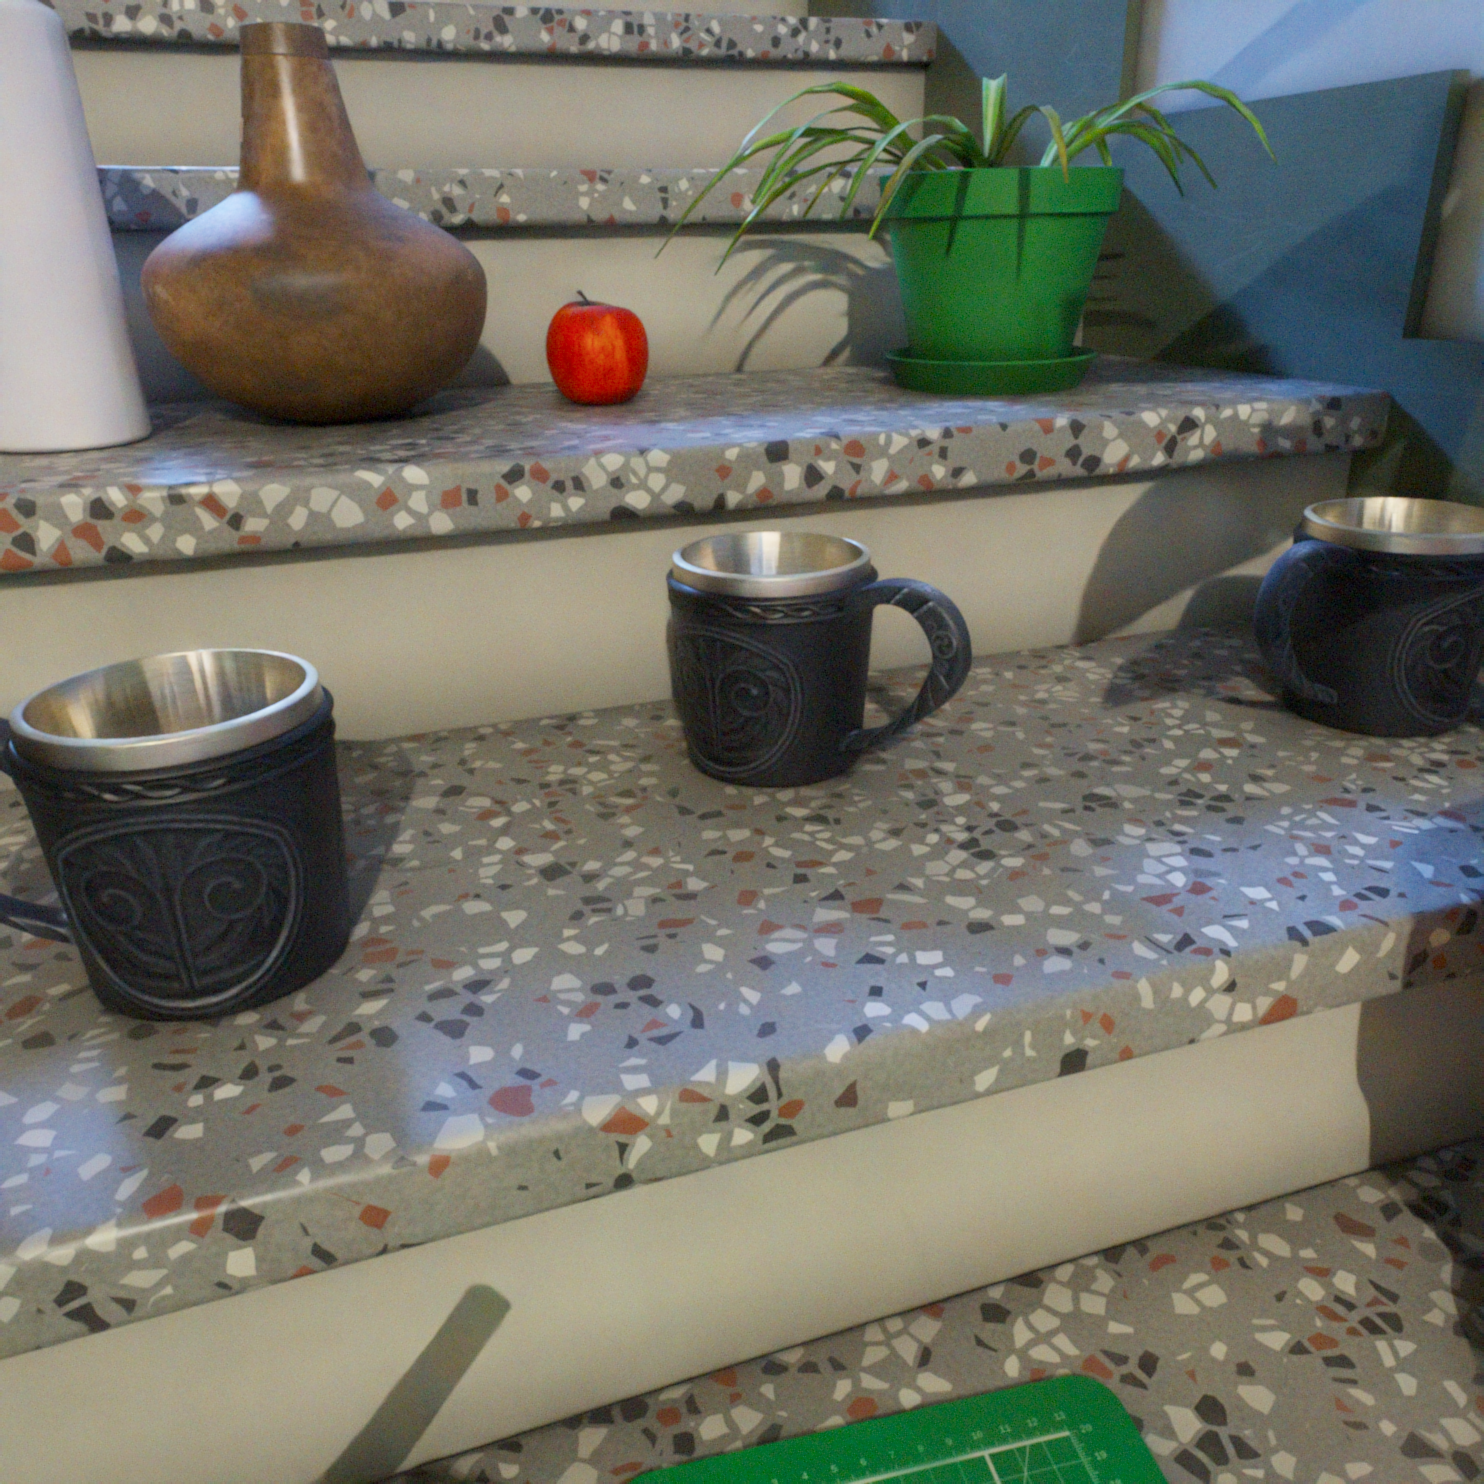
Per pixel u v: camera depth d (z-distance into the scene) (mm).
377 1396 401
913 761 597
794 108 1196
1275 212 820
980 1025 403
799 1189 431
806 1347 453
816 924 458
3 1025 410
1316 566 570
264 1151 350
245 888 396
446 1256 390
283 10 1016
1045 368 771
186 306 636
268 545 570
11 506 531
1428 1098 533
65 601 570
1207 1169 501
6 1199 336
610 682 674
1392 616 585
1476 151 696
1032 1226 478
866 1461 408
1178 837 517
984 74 1125
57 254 601
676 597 556
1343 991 456
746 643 537
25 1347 328
